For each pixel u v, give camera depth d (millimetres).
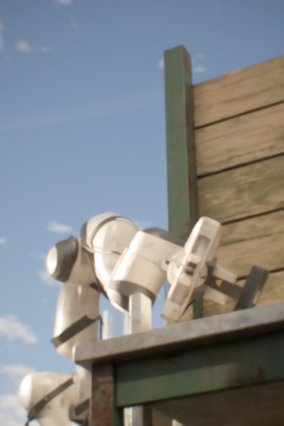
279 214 2135
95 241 2017
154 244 1787
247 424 1669
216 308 2109
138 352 1335
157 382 1323
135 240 1816
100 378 1362
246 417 1630
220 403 1556
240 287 1685
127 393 1340
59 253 2127
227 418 1635
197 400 1540
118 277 1803
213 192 2256
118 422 1336
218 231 1639
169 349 1325
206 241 1638
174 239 1802
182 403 1554
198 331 1291
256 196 2189
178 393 1298
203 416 1623
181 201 2213
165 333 1316
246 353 1273
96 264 1988
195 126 2374
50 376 2174
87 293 2205
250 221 2166
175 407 1574
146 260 1785
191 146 2311
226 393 1508
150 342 1322
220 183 2258
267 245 2115
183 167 2255
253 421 1653
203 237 1639
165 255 1792
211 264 1720
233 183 2238
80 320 2193
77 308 2198
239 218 2187
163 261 1792
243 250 2141
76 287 2215
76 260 2128
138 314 1636
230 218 2198
